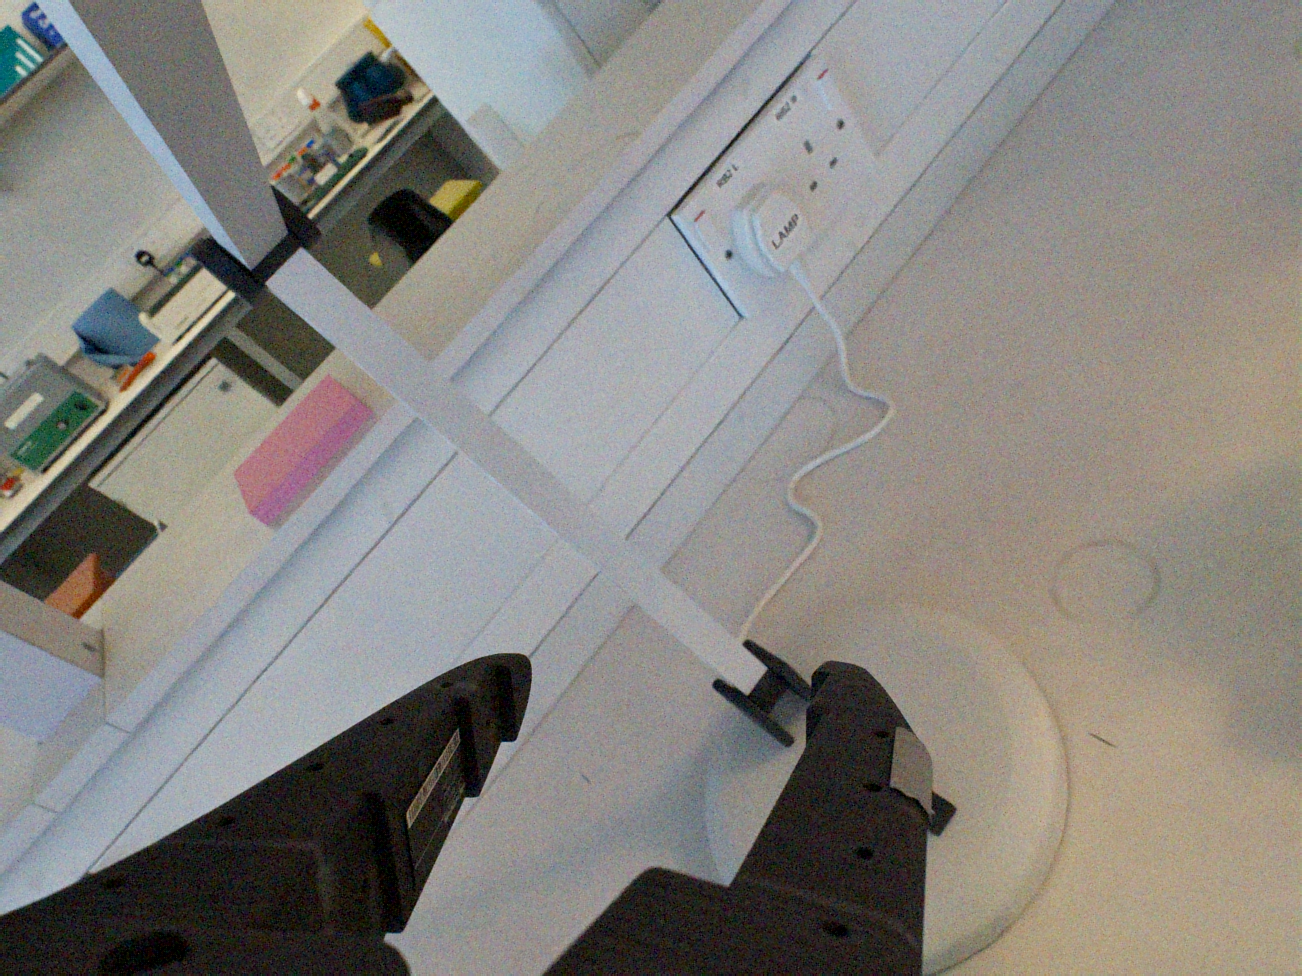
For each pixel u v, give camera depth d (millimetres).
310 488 408
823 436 560
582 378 501
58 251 2775
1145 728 338
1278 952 274
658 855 434
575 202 441
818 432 565
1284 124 492
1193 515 380
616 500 536
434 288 494
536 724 548
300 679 454
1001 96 636
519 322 469
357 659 469
